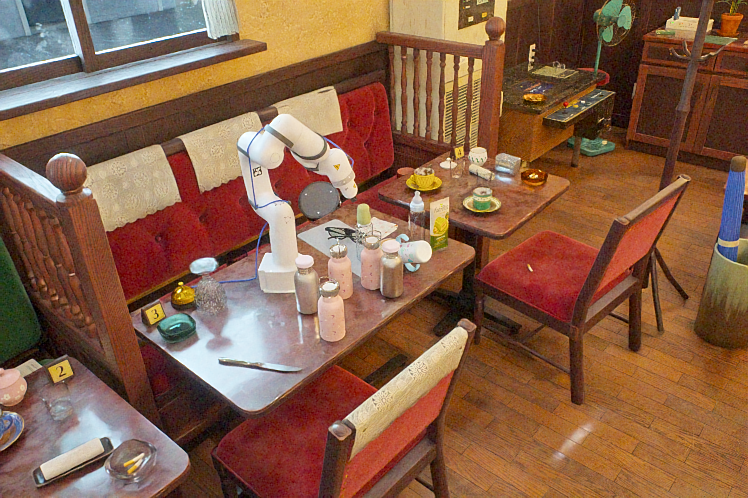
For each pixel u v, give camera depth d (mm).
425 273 2002
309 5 2664
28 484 1344
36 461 1398
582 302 2146
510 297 2396
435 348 1431
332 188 2500
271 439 1728
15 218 1845
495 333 2552
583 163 4271
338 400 1847
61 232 1649
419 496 2028
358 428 1248
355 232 2162
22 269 2089
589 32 4695
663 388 2409
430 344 2682
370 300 1885
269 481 1625
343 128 2884
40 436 1461
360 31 2950
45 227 1690
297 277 1773
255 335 1758
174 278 2531
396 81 3190
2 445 1429
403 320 2833
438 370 1447
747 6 3964
